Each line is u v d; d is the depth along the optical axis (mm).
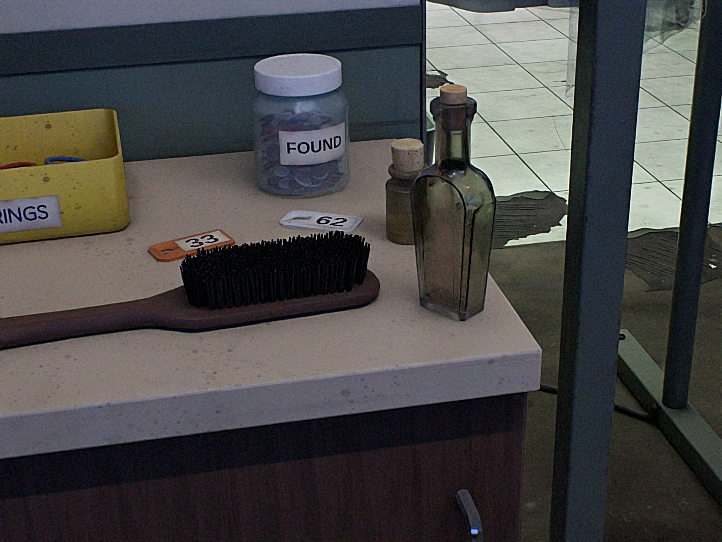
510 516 772
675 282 2096
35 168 840
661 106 4029
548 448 2173
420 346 709
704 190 2001
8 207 847
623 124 1134
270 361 697
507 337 716
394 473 738
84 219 865
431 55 4704
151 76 998
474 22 5190
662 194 3296
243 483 719
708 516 1979
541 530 1956
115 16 971
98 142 973
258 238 862
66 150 969
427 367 692
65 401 661
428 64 4584
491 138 3766
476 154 3633
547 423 2250
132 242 861
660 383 2277
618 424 2241
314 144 911
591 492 1323
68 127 962
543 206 3253
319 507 738
